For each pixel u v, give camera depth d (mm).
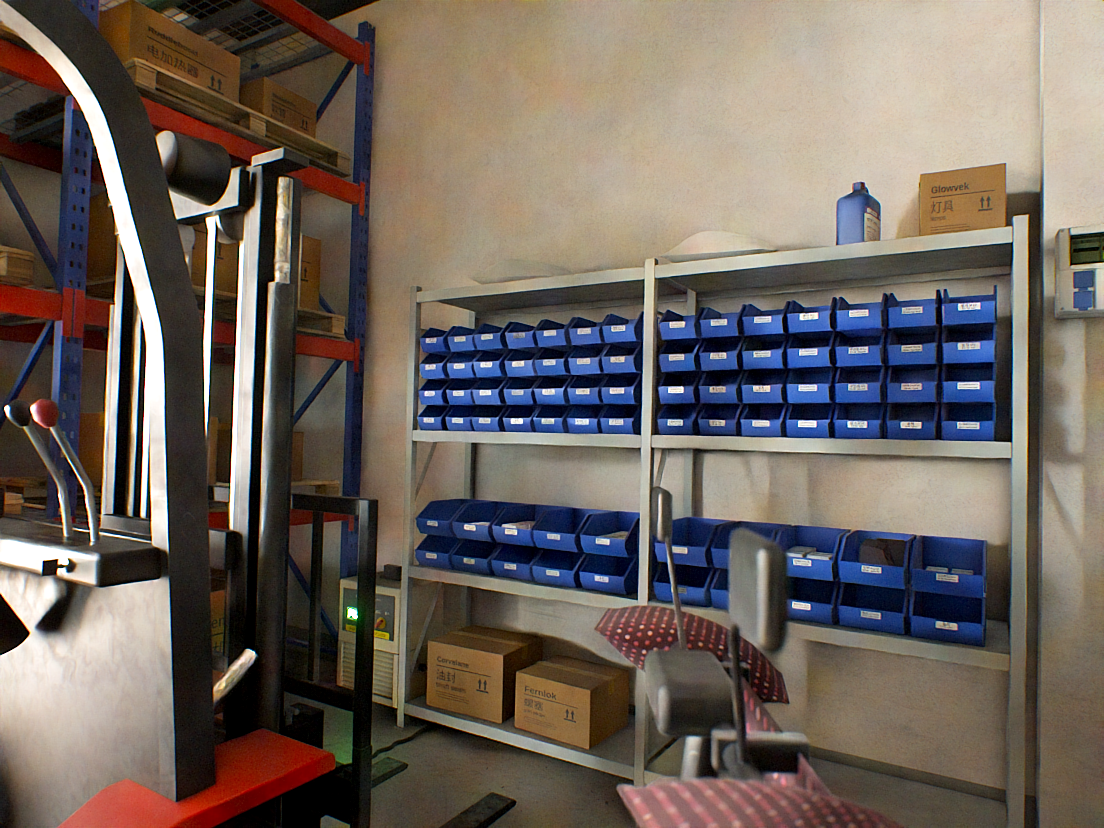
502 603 3782
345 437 4175
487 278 3354
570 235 3651
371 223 4383
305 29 3871
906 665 2793
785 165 3106
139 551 1288
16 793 1633
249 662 1650
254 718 1671
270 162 1715
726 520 3023
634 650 1106
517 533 3167
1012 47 2685
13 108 3788
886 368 2522
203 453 1361
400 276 4243
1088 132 2352
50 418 1292
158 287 1286
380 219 4345
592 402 3025
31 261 2715
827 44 3034
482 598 3849
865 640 2405
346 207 4501
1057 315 2322
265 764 1479
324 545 4489
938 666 2736
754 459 3128
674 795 574
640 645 1101
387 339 4278
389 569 3841
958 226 2457
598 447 3524
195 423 1347
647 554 2820
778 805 545
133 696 1402
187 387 1333
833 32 3023
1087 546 2313
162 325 1292
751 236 2917
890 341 2444
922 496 2787
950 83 2789
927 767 2742
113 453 2007
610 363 2951
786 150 3106
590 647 3505
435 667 3404
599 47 3605
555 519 3257
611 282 2952
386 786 2861
